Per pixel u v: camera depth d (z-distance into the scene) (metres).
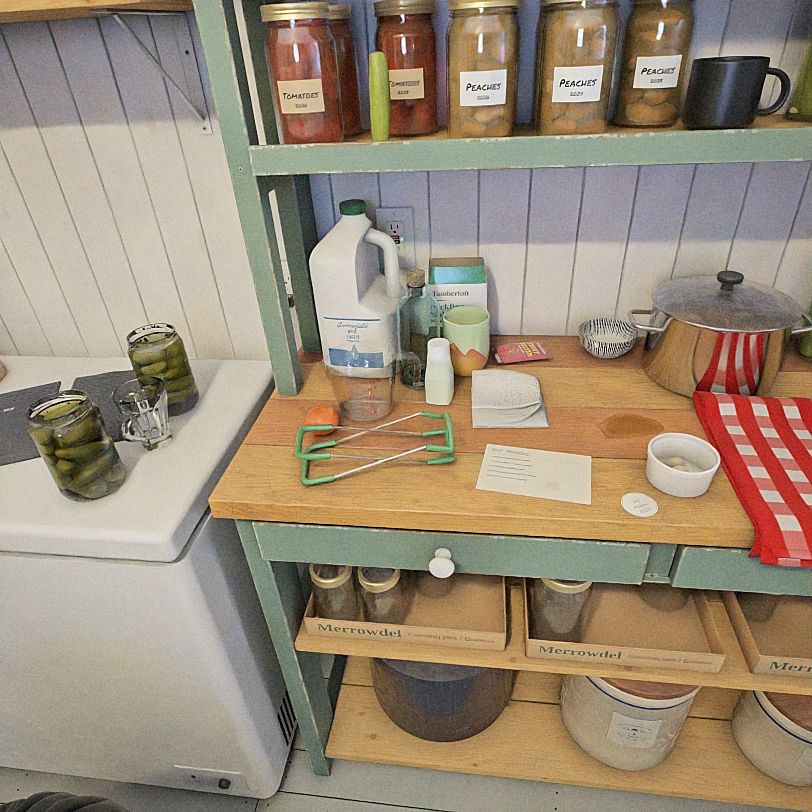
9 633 0.969
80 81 0.989
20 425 1.013
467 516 0.740
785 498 0.719
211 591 0.908
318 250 0.933
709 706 1.281
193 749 1.134
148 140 1.031
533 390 0.930
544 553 0.775
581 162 0.727
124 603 0.875
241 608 1.023
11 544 0.820
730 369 0.879
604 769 1.184
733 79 0.723
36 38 0.960
